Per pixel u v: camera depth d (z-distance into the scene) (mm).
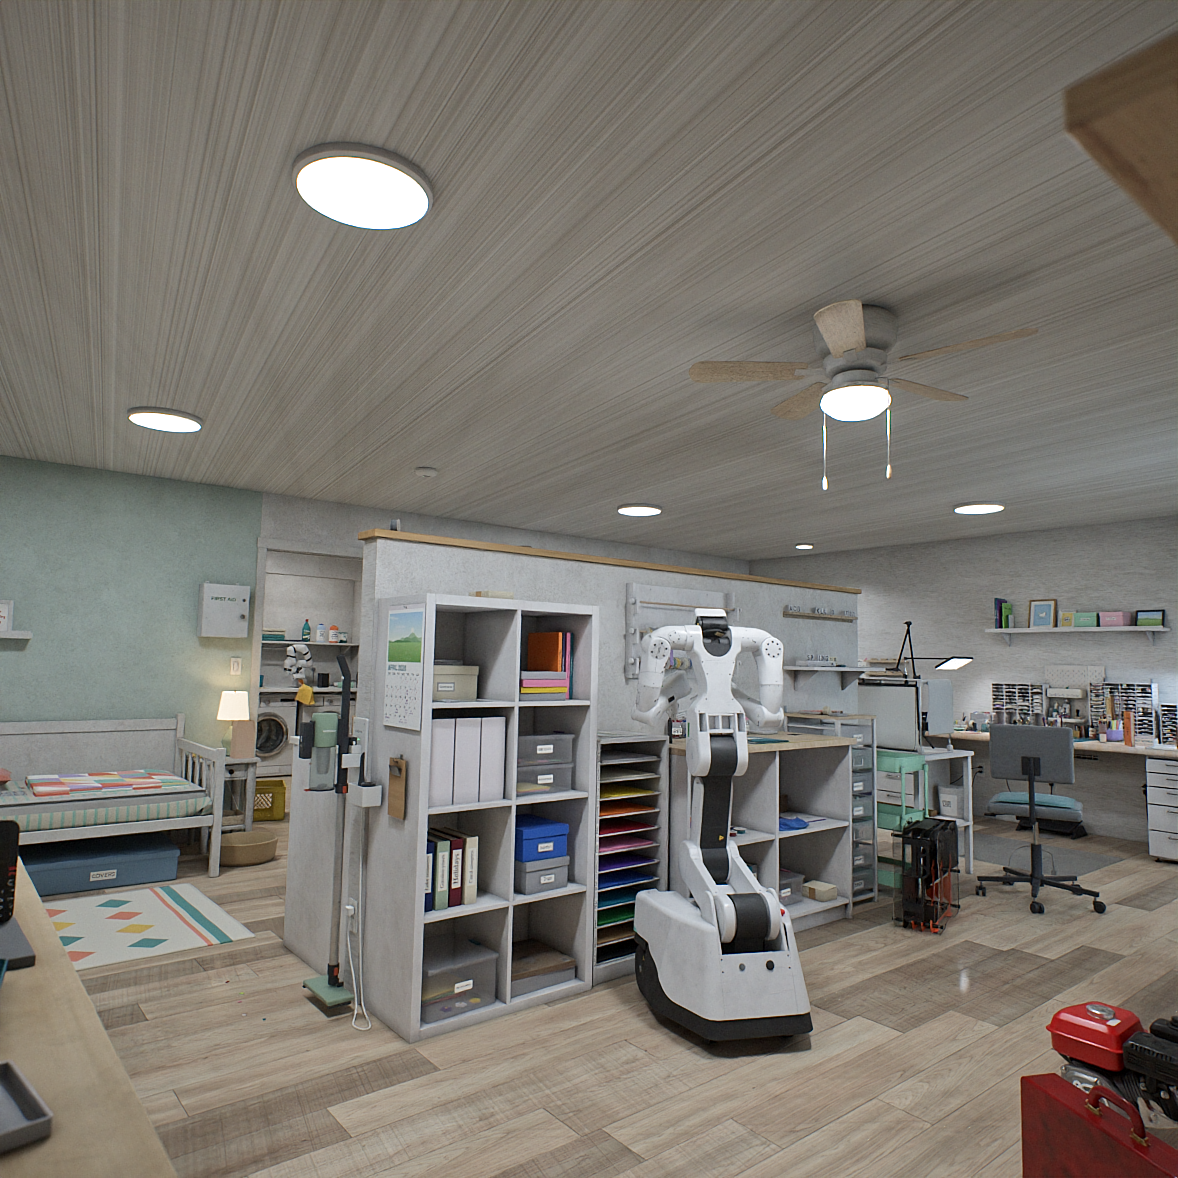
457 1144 2157
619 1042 2757
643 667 3174
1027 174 1975
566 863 3195
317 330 3007
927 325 2853
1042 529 6896
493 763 3020
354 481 5572
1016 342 2985
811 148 1892
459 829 3288
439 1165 2066
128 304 2816
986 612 7245
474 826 3204
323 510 6274
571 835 3307
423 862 2780
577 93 1725
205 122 1844
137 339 3129
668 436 4312
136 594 5444
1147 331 2866
